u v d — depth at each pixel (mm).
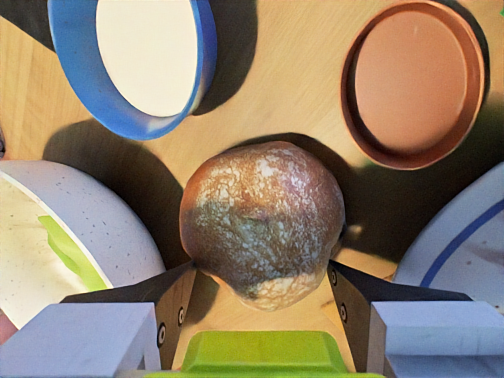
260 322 230
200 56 117
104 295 102
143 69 160
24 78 244
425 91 121
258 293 131
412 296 97
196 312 265
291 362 56
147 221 245
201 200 137
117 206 189
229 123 172
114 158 232
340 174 153
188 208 144
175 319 116
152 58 154
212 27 126
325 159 154
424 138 128
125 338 78
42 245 287
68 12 149
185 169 202
